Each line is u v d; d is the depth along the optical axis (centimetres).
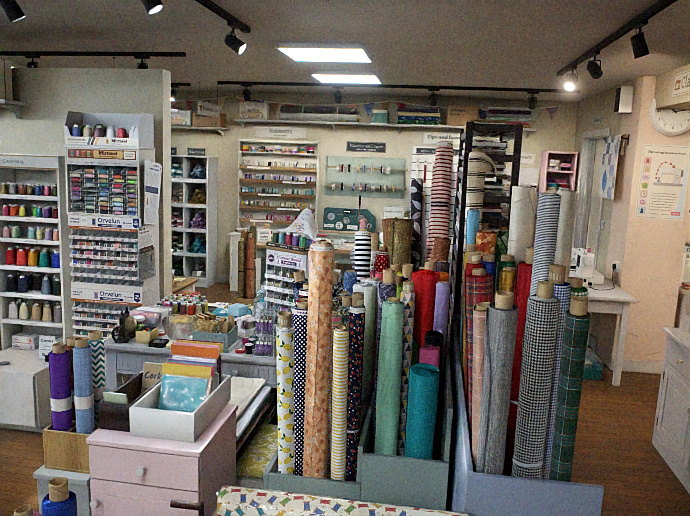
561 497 151.2
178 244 805.9
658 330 530.3
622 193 539.6
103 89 390.6
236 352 313.9
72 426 223.5
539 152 749.8
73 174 370.3
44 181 405.9
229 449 238.5
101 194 369.7
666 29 326.3
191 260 825.7
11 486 320.3
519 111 721.3
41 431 381.8
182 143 814.3
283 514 140.7
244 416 269.5
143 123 365.3
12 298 413.6
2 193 391.7
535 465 160.8
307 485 209.3
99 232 375.2
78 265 378.8
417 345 229.3
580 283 169.8
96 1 314.7
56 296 396.9
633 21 306.4
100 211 371.8
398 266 274.5
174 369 233.0
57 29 395.3
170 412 210.4
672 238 516.5
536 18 316.7
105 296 379.1
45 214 389.0
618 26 325.4
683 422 352.6
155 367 246.3
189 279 466.2
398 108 742.9
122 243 376.5
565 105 736.7
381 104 765.4
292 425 207.6
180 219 800.8
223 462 232.0
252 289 575.6
